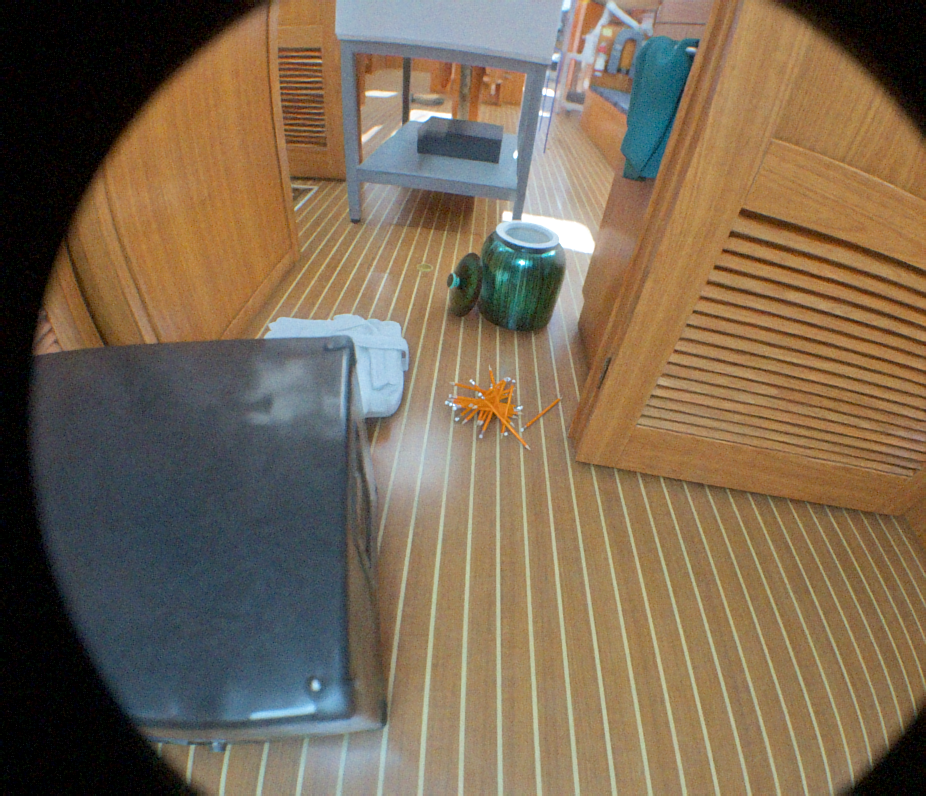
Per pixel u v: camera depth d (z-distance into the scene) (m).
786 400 0.839
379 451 0.952
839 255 0.617
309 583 0.359
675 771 0.604
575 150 3.419
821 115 0.489
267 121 1.103
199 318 0.941
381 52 1.318
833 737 0.654
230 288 1.064
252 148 1.054
